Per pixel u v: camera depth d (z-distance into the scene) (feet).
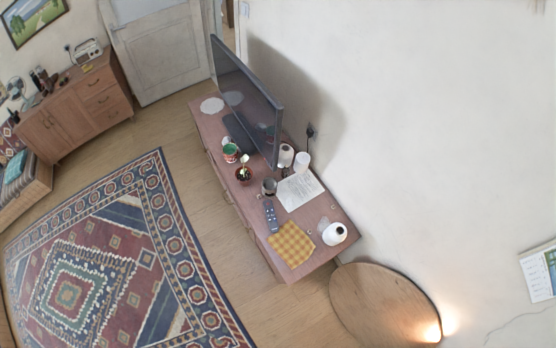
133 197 5.273
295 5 2.187
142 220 4.994
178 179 5.653
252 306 4.258
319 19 2.020
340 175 3.207
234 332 3.912
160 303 4.056
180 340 3.674
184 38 5.811
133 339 3.468
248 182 3.535
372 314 3.175
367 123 2.240
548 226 0.600
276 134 2.688
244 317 4.121
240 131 4.149
